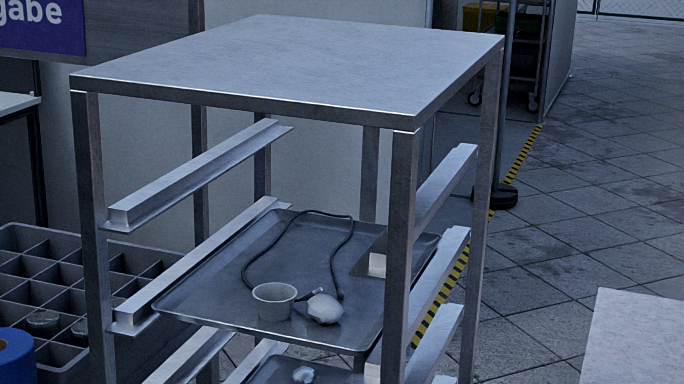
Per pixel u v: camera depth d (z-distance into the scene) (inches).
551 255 177.43
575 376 134.66
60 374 56.64
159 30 68.89
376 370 43.75
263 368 65.94
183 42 51.44
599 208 203.56
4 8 73.01
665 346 83.23
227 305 50.50
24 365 52.67
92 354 48.14
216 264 55.19
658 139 259.41
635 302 91.71
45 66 143.13
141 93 41.92
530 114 281.53
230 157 56.59
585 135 261.07
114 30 70.25
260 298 49.87
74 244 77.72
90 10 70.41
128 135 141.94
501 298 158.65
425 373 54.24
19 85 143.28
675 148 251.50
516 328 148.30
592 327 86.31
